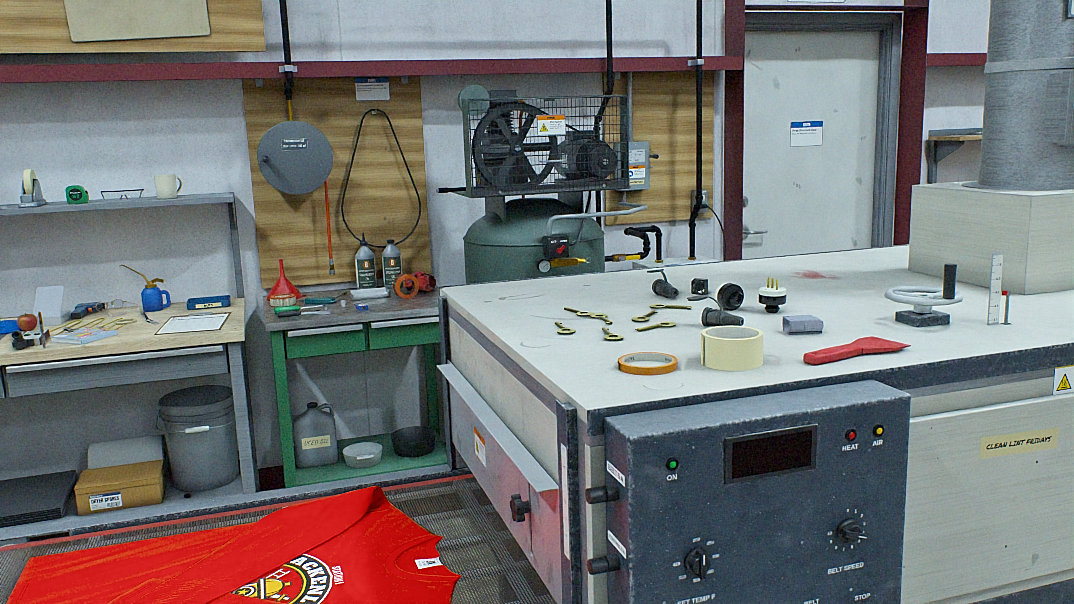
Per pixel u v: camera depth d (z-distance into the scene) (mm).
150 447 3666
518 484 1530
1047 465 1428
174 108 3695
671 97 4345
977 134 4870
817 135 4732
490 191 3458
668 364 1340
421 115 3986
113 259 3724
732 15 4301
